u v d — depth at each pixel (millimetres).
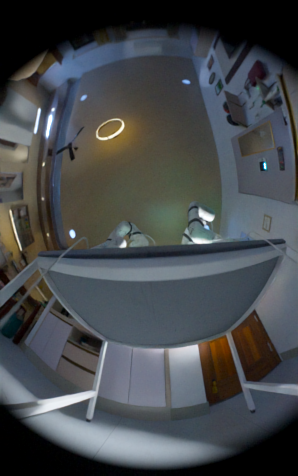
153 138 1428
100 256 216
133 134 1343
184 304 285
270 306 569
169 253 213
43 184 1427
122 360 472
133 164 1722
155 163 1728
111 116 928
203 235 464
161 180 1892
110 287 255
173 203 2090
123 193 1985
